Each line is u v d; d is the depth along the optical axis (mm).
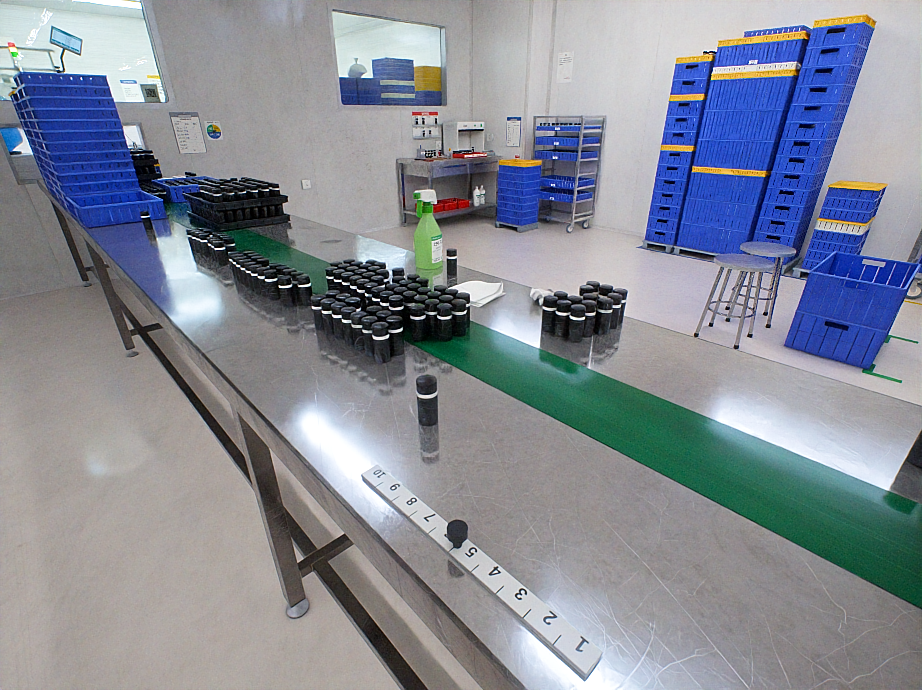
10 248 3433
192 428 2014
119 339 2833
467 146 5974
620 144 5059
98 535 1499
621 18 4652
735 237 4095
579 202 5244
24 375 2441
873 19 3245
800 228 3832
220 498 1642
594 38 4906
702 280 3780
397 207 5652
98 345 2760
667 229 4507
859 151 3680
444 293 982
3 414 2119
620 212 5306
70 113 2028
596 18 4827
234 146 4224
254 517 1563
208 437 1957
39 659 1156
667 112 4178
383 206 5511
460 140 5864
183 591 1320
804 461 588
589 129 4927
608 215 5426
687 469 576
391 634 1206
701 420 668
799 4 3667
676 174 4288
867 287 2334
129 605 1283
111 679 1113
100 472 1767
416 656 1157
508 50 5257
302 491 1670
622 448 613
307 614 1256
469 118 5955
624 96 4868
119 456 1850
